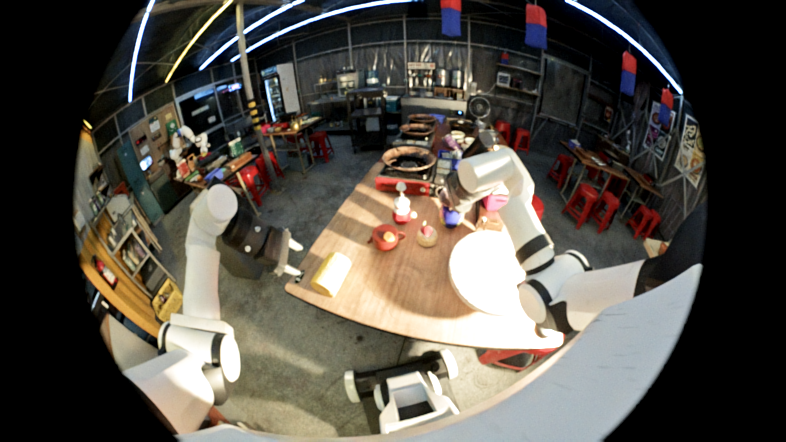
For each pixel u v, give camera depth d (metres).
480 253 0.559
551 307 0.185
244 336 0.947
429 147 1.284
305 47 3.386
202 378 0.083
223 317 1.023
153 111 1.515
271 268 0.369
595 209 1.687
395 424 0.212
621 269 0.102
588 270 0.190
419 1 2.291
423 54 3.039
